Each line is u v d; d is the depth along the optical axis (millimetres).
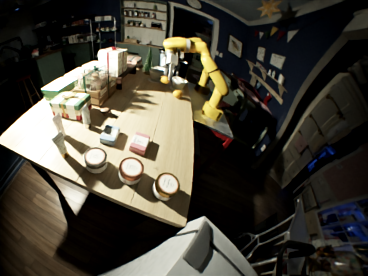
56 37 2630
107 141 466
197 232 225
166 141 479
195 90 937
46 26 2296
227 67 1447
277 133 517
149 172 408
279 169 737
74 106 512
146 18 1490
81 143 494
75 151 474
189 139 481
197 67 3788
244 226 803
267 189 926
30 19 1952
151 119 557
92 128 538
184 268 190
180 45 465
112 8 1543
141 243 630
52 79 1848
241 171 1181
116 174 412
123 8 1429
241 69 1179
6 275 757
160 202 351
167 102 646
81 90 578
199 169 984
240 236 693
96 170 398
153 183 380
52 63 1669
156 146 466
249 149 1193
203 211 1006
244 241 707
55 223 1059
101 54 586
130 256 573
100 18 1687
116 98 674
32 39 2605
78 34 2342
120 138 497
